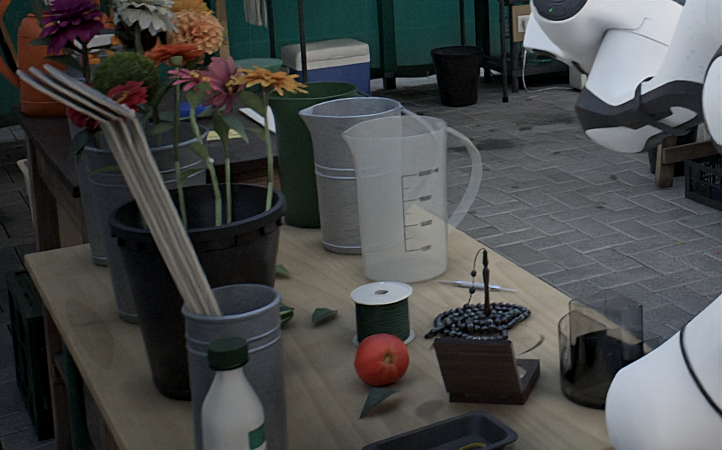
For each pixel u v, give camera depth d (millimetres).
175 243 1282
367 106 2165
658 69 1360
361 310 1702
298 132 2176
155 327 1542
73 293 1933
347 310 1839
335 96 2180
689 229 4530
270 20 6390
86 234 2332
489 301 1764
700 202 4824
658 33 1363
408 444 1409
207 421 1221
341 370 1640
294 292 1914
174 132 1652
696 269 4143
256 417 1225
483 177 5240
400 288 1739
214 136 2607
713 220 4624
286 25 6684
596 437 1449
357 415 1516
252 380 1305
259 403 1242
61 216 3126
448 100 6513
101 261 2046
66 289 1950
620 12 1362
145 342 1572
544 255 4307
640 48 1359
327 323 1794
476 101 6583
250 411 1223
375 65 7002
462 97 6504
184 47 1591
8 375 3469
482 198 4956
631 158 5479
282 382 1345
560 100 6611
